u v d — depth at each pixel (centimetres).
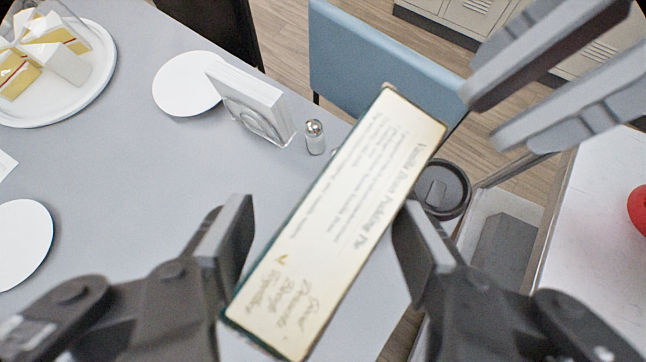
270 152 51.1
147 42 61.9
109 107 56.5
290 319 8.2
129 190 50.1
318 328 8.2
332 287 8.4
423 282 7.4
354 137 9.4
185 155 51.9
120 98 57.1
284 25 160.8
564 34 5.6
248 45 69.7
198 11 69.3
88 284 5.5
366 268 43.5
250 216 9.7
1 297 44.9
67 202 49.9
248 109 43.5
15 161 53.2
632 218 54.2
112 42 60.3
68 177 51.6
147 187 50.1
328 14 50.5
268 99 39.7
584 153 59.5
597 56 113.4
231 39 70.6
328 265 8.5
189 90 54.9
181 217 47.8
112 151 53.0
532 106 6.1
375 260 43.8
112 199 49.7
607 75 5.3
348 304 41.9
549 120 6.0
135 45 61.8
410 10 149.7
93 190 50.5
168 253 45.9
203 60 56.9
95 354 5.5
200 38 61.5
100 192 50.2
